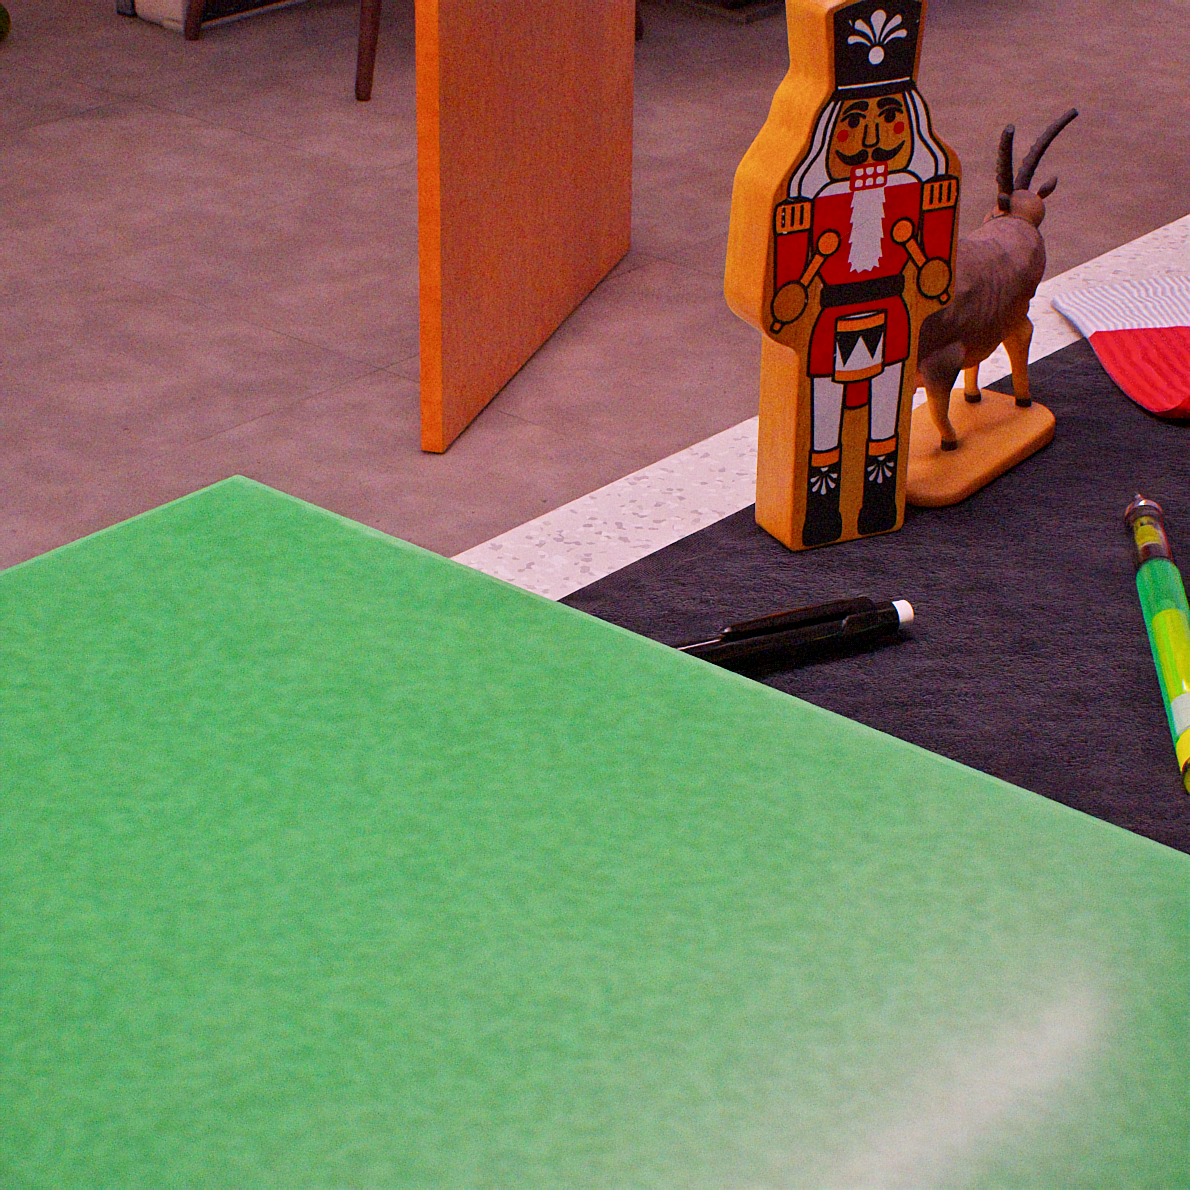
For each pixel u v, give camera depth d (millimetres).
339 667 531
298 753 503
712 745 508
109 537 578
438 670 531
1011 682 688
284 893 464
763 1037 431
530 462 2932
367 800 490
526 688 525
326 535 580
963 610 720
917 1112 415
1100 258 953
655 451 2959
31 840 477
